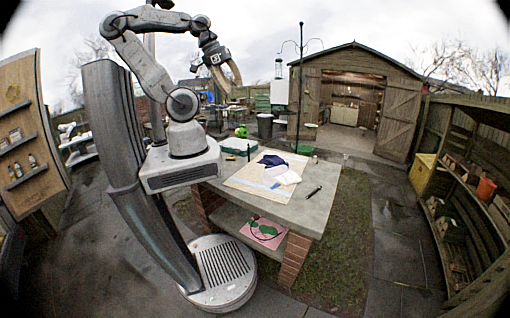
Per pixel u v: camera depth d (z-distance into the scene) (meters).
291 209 0.553
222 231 1.238
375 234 1.161
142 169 0.359
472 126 0.732
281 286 0.854
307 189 0.668
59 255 0.538
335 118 6.089
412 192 1.650
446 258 0.546
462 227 0.585
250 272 0.767
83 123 4.420
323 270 0.937
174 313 0.597
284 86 4.428
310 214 0.523
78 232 0.909
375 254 0.962
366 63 2.443
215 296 0.611
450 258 0.512
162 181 0.378
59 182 0.694
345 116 5.798
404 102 2.132
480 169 0.484
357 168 2.455
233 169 0.849
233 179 0.744
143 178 0.346
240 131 3.803
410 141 2.233
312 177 0.761
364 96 5.272
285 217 0.516
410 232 1.051
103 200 1.516
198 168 0.423
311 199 0.602
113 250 0.908
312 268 0.967
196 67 0.402
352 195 1.748
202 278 0.705
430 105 1.998
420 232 1.002
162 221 0.459
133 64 0.277
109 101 0.229
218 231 1.188
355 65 2.608
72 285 0.398
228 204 1.178
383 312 0.498
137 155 0.369
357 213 1.469
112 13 0.167
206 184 0.736
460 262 0.409
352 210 1.524
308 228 0.465
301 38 1.209
